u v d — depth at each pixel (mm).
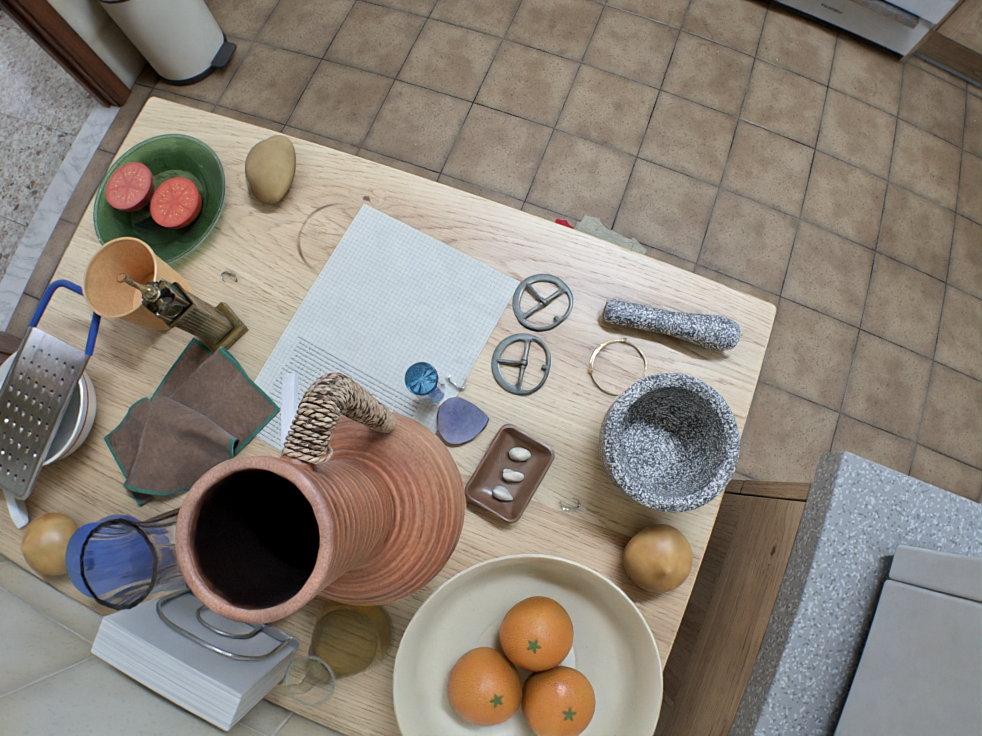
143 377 577
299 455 250
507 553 545
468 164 1432
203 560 239
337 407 260
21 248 1408
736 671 460
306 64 1492
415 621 463
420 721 472
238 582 250
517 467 554
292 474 234
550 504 552
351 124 1456
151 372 578
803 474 1290
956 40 1335
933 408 1314
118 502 554
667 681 588
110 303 540
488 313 585
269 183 575
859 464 428
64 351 522
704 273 1377
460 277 592
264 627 529
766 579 476
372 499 325
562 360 577
